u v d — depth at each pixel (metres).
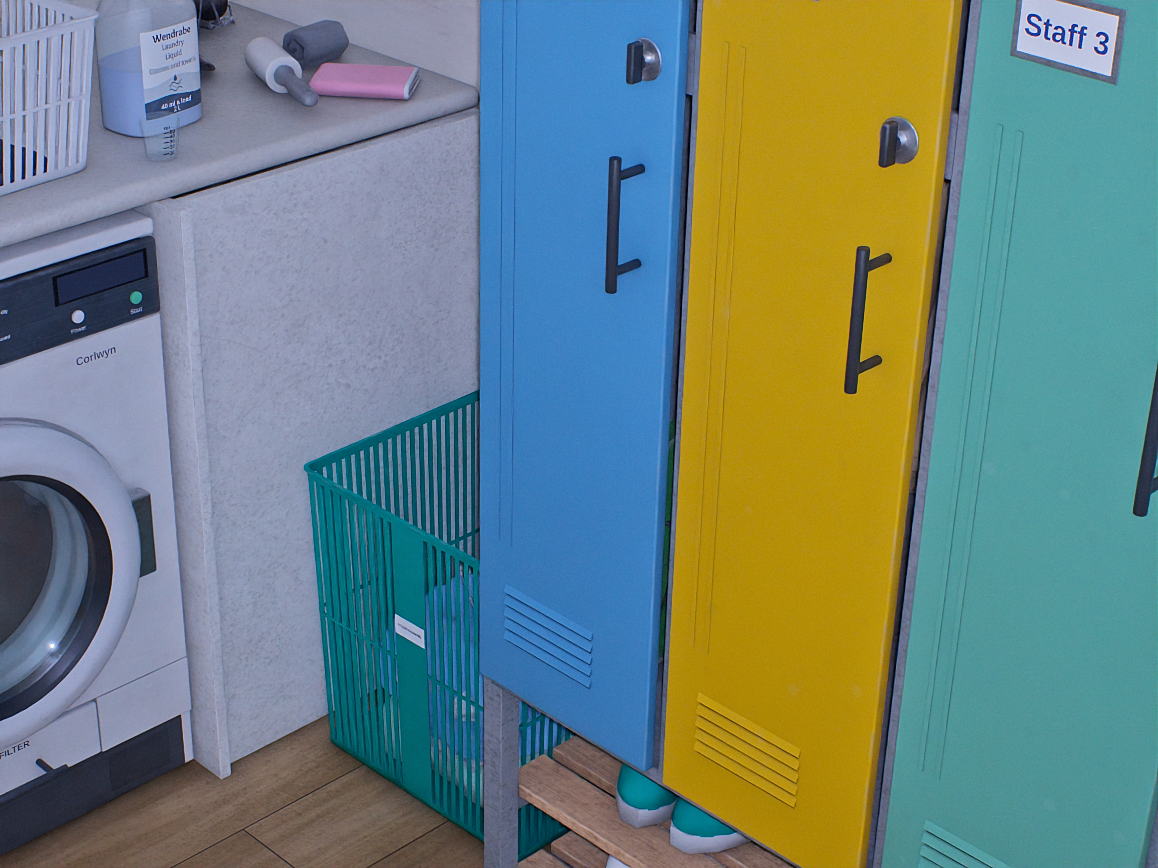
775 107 1.870
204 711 2.916
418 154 2.826
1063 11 1.622
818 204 1.871
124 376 2.625
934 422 1.856
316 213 2.731
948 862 2.022
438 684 2.772
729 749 2.205
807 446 1.979
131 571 2.684
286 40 2.928
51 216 2.452
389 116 2.787
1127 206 1.640
